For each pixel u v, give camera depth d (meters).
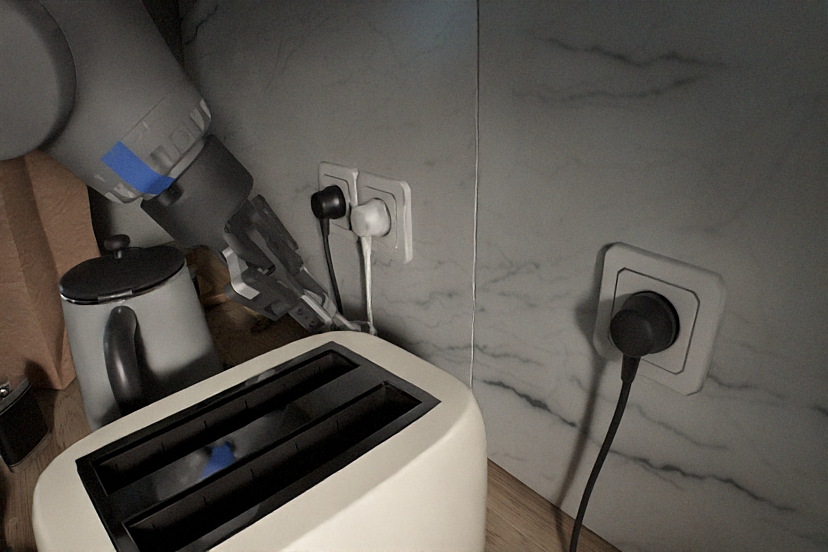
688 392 0.309
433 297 0.513
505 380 0.463
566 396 0.408
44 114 0.236
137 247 0.502
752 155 0.246
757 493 0.292
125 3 0.265
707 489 0.322
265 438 0.270
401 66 0.449
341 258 0.641
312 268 0.717
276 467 0.275
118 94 0.272
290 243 0.448
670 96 0.272
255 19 0.652
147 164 0.301
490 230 0.424
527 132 0.364
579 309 0.374
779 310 0.257
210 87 0.861
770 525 0.288
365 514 0.234
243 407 0.316
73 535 0.204
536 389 0.434
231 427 0.313
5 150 0.243
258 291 0.357
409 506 0.255
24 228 0.553
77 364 0.415
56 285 0.625
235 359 0.703
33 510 0.221
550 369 0.414
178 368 0.436
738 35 0.231
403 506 0.251
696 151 0.271
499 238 0.418
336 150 0.578
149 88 0.286
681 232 0.293
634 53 0.281
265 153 0.739
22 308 0.571
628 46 0.282
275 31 0.616
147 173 0.304
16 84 0.217
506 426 0.480
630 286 0.323
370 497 0.237
